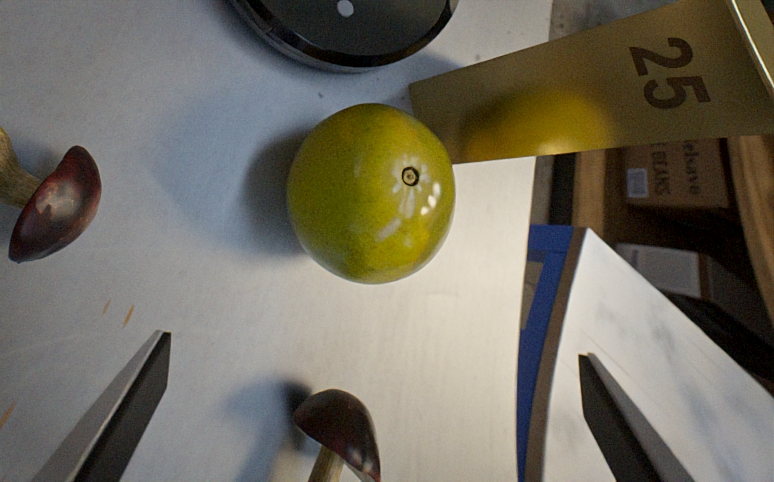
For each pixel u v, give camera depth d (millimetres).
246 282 204
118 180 195
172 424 181
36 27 200
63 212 158
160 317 187
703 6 162
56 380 172
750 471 474
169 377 183
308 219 180
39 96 193
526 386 430
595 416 105
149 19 221
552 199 1447
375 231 169
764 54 153
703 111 161
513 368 245
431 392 223
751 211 1010
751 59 153
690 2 165
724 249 1500
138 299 186
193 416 184
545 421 403
